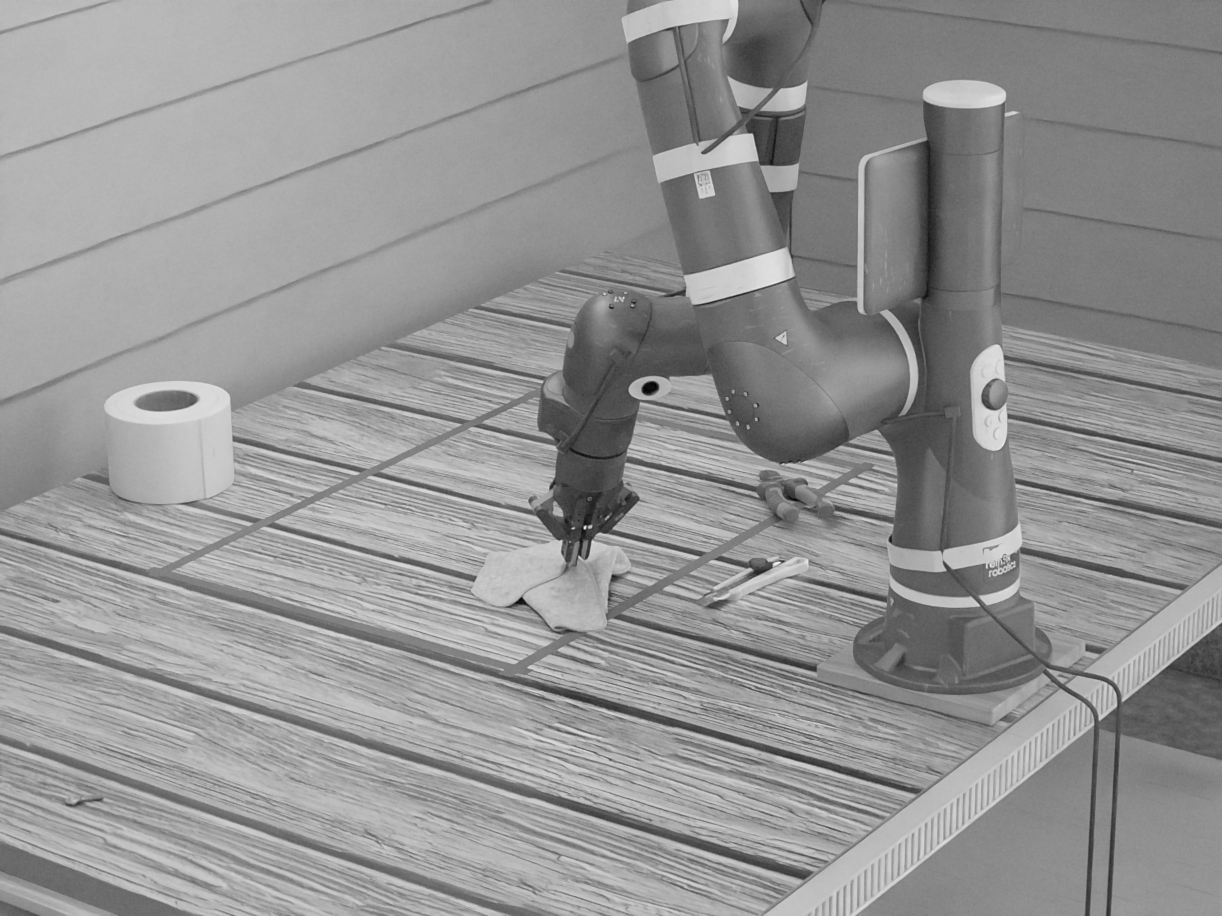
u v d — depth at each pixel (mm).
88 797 3056
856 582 3543
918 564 3220
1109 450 3925
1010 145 3203
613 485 3434
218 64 4090
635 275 4645
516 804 3041
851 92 5265
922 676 3235
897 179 3082
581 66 4788
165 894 2877
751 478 3854
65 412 3974
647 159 5001
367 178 4407
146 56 3974
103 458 4045
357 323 4445
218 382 4213
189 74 4046
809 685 3286
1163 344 5069
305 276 4335
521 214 4738
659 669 3331
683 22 3050
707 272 3075
